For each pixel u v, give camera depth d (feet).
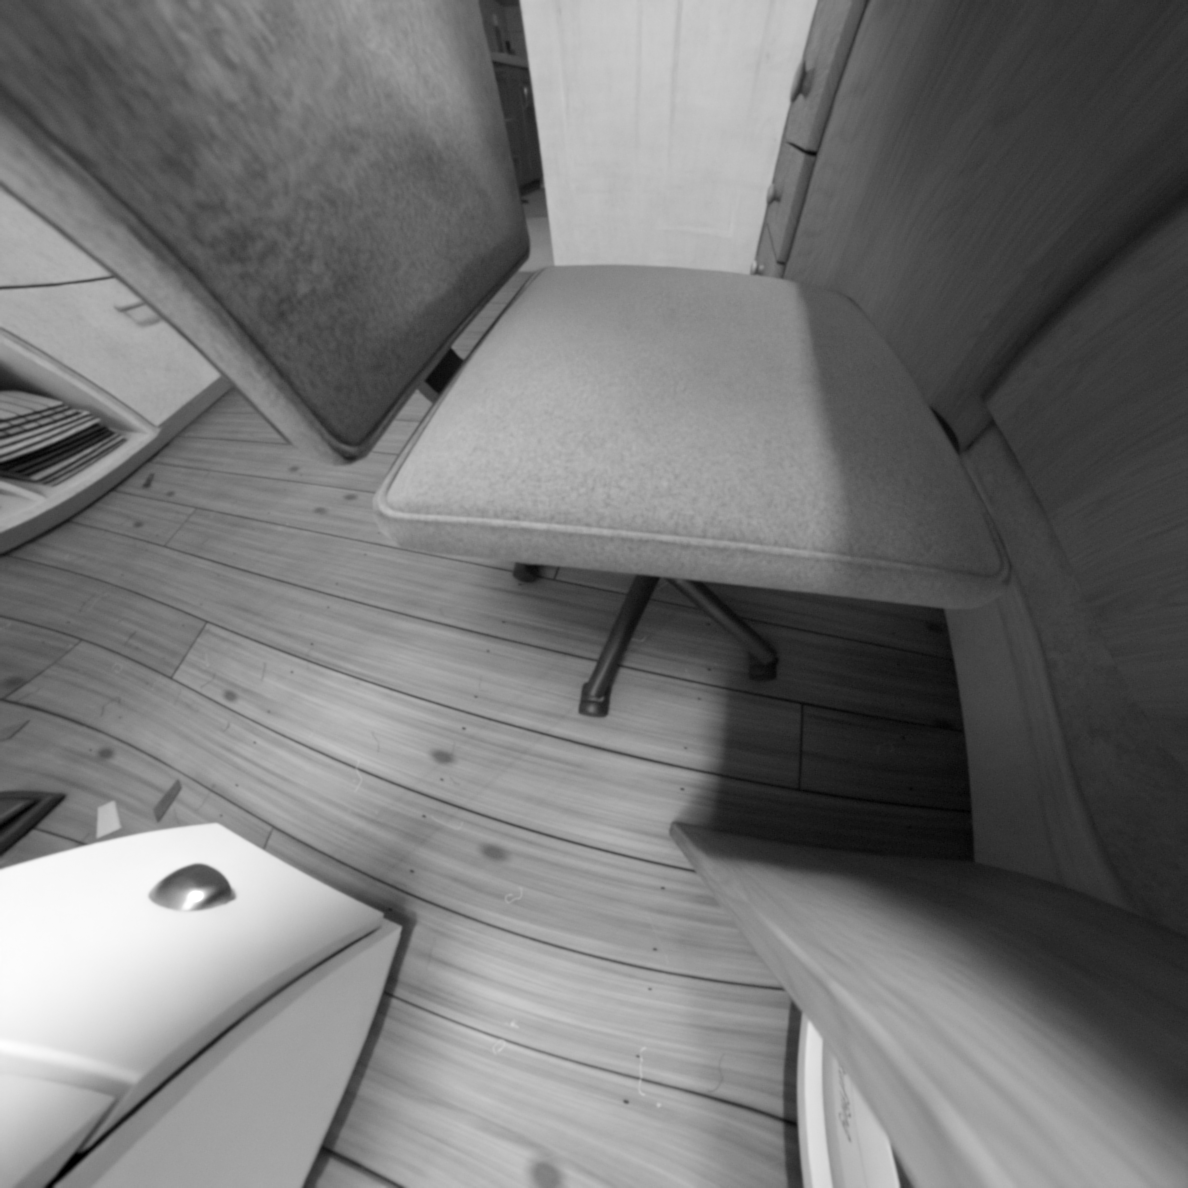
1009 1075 0.230
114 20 0.270
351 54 0.424
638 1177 0.981
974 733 1.708
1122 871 0.985
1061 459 1.261
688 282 1.038
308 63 0.380
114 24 0.270
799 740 1.803
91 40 0.262
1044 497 1.338
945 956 0.394
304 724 1.820
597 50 2.611
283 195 0.368
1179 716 0.822
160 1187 0.582
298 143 0.374
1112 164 1.026
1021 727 1.422
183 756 1.681
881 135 1.059
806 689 1.935
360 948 1.025
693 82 2.627
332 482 2.760
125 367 2.714
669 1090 1.083
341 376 0.532
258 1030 0.661
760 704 1.900
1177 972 0.553
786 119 2.849
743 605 2.194
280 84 0.356
